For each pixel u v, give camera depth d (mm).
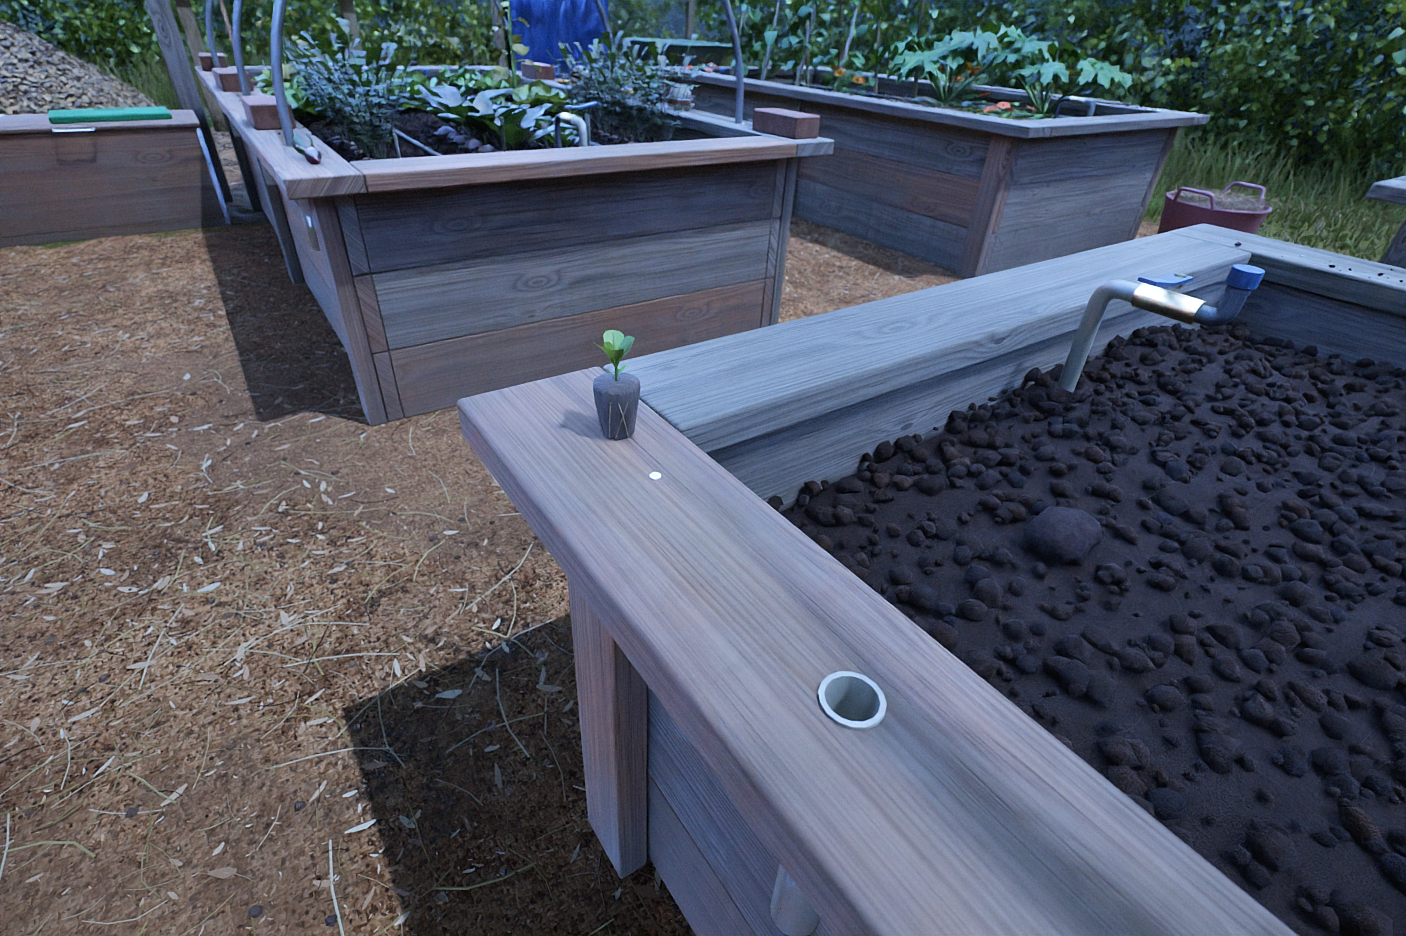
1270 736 477
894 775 309
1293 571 615
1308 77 5132
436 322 1624
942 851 281
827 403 655
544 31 5997
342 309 1492
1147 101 6371
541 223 1652
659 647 366
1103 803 301
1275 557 638
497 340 1736
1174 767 440
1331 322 1055
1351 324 1036
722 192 1901
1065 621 549
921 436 811
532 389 604
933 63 2972
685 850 712
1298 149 5702
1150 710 482
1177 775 435
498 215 1584
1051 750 323
